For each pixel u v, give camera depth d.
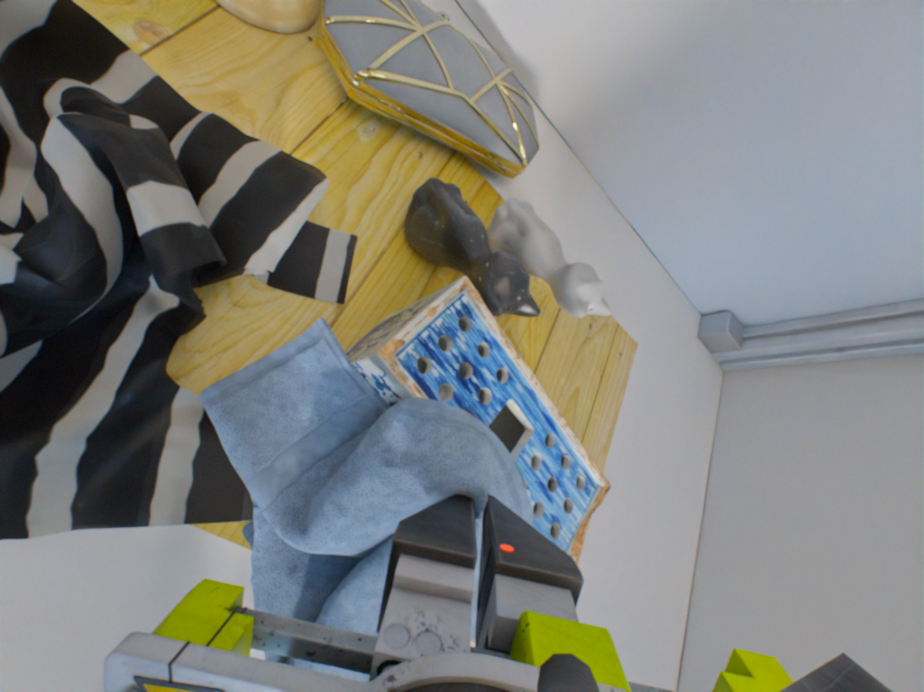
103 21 0.196
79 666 0.161
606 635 0.094
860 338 0.404
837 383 0.428
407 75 0.244
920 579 0.307
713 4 0.281
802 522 0.380
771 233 0.395
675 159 0.377
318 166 0.249
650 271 0.466
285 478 0.193
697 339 0.507
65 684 0.158
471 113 0.273
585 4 0.311
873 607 0.316
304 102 0.250
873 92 0.282
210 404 0.178
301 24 0.251
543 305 0.347
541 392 0.211
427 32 0.259
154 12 0.210
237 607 0.108
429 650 0.092
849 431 0.395
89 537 0.168
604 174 0.420
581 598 0.324
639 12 0.301
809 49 0.279
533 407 0.210
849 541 0.349
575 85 0.361
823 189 0.345
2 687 0.149
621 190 0.426
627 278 0.435
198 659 0.084
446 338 0.189
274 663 0.086
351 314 0.246
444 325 0.186
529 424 0.208
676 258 0.467
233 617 0.102
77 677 0.160
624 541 0.365
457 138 0.277
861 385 0.411
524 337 0.328
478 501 0.160
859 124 0.300
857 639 0.313
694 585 0.415
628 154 0.392
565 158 0.404
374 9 0.241
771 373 0.487
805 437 0.420
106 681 0.084
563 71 0.356
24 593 0.156
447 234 0.231
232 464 0.179
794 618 0.346
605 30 0.319
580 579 0.113
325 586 0.207
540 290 0.348
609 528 0.356
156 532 0.181
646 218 0.441
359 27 0.233
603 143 0.393
